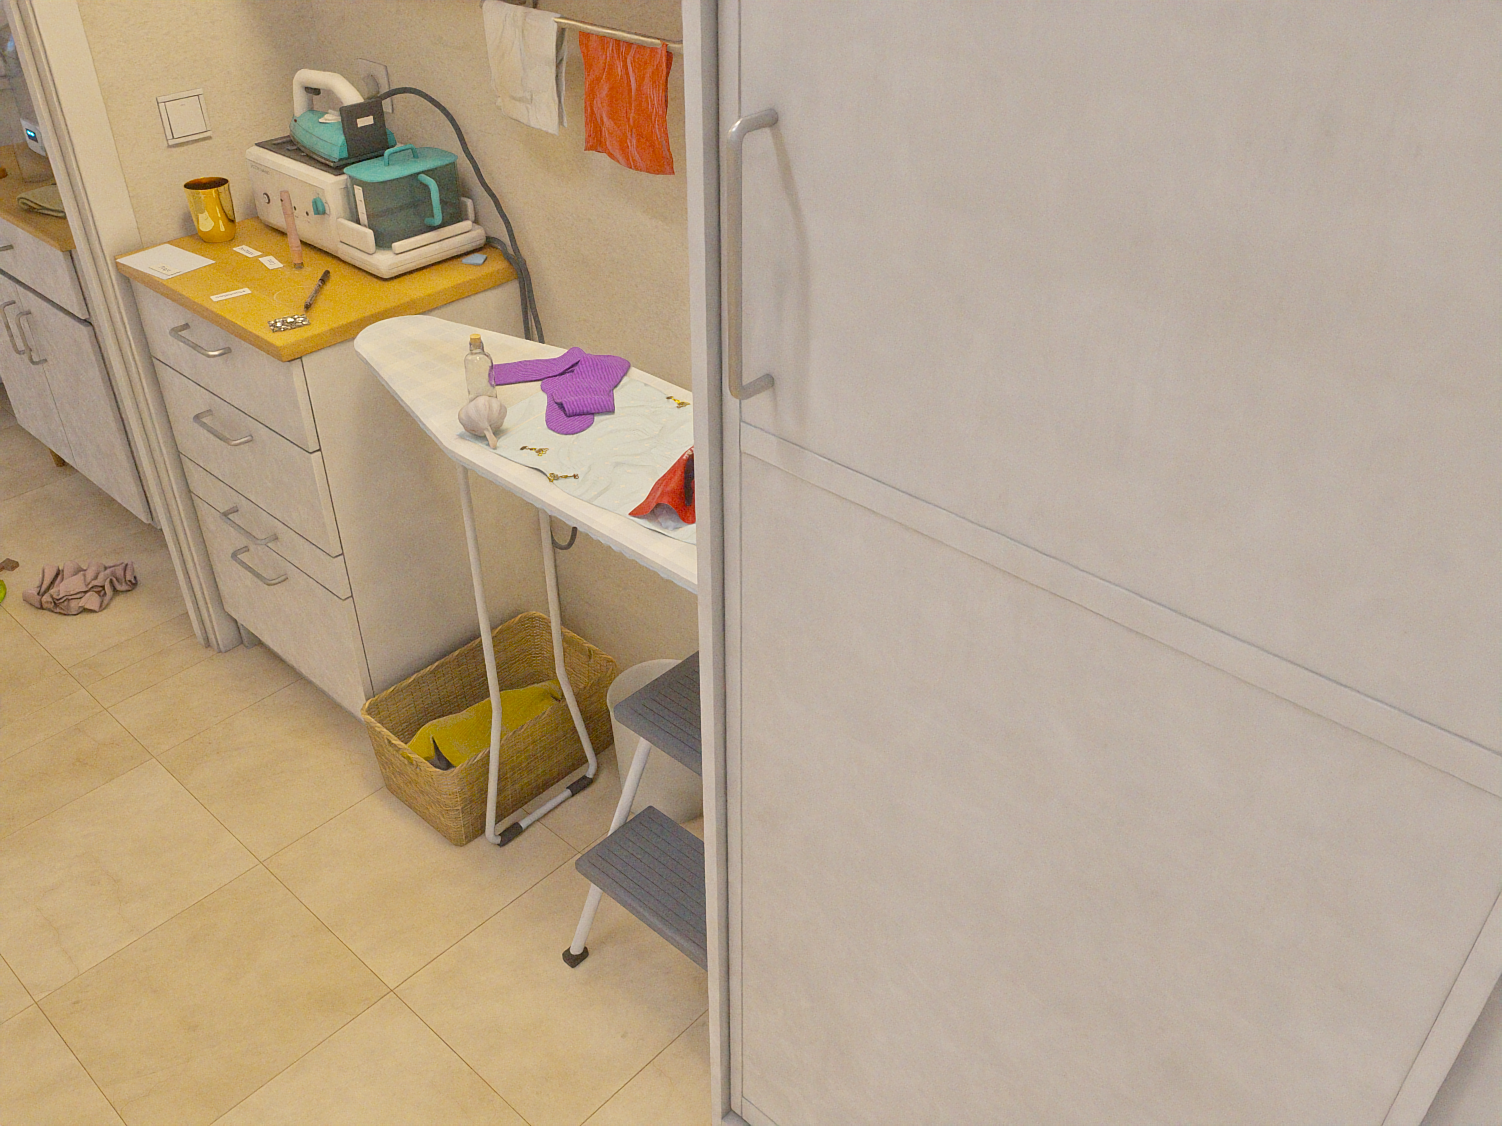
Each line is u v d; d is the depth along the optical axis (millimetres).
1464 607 749
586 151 1992
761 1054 1613
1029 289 861
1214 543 847
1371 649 801
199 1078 1893
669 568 1447
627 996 2021
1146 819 994
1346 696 825
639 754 1964
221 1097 1868
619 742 2251
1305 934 934
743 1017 1603
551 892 2195
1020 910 1145
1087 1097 1194
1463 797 801
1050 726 1022
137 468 2833
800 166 952
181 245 2265
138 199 2239
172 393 2349
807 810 1308
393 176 2066
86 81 2087
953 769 1125
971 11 802
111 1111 1846
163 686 2641
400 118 2298
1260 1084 1031
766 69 934
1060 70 779
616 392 1795
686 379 2062
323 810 2352
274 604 2453
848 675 1169
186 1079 1891
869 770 1209
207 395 2236
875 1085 1452
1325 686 832
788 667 1227
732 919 1508
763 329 1053
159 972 2050
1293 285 737
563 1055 1932
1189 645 893
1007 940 1176
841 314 987
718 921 1506
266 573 2411
